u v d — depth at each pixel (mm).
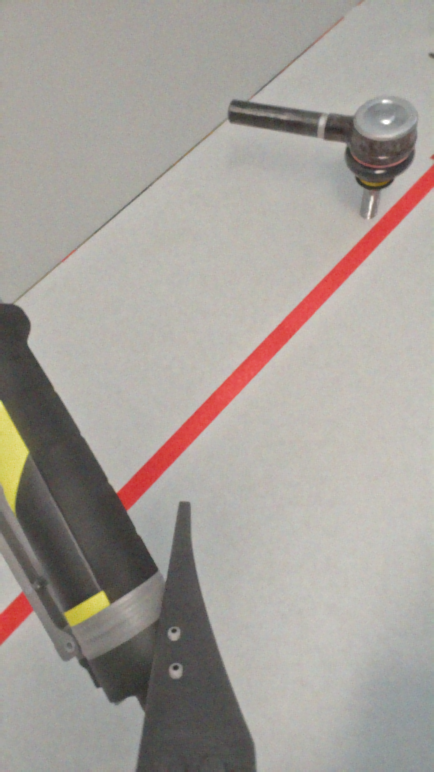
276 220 460
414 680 293
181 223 475
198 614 111
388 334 393
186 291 439
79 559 137
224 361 403
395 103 367
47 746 305
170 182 501
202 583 332
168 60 434
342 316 406
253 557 335
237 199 478
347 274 423
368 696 293
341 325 402
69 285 461
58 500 140
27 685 321
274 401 382
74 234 468
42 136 388
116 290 451
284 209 464
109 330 433
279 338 405
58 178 420
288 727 292
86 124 411
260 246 449
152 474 370
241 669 308
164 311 433
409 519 331
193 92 475
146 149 473
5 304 155
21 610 341
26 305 458
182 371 405
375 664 299
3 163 378
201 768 80
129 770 294
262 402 383
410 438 355
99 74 394
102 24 372
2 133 364
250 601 323
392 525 331
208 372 401
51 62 361
